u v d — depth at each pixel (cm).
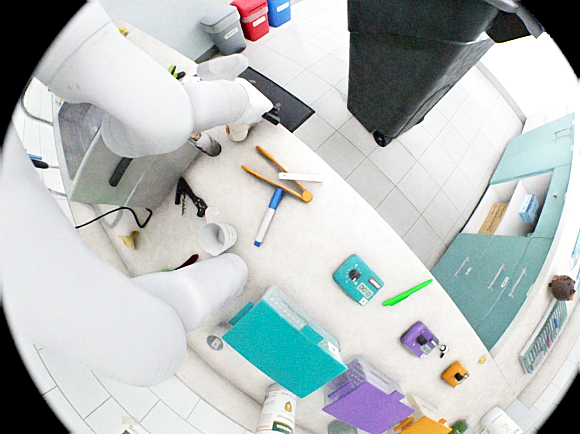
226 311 41.2
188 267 25.3
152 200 36.8
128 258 42.5
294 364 29.8
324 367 29.5
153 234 41.9
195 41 105.7
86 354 5.3
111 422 12.3
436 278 105.3
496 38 23.6
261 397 41.2
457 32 27.2
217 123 22.1
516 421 27.2
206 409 29.8
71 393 10.1
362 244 39.6
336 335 40.1
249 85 30.4
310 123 129.2
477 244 90.2
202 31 101.4
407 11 33.0
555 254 35.8
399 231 127.3
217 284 26.7
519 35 16.5
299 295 40.3
